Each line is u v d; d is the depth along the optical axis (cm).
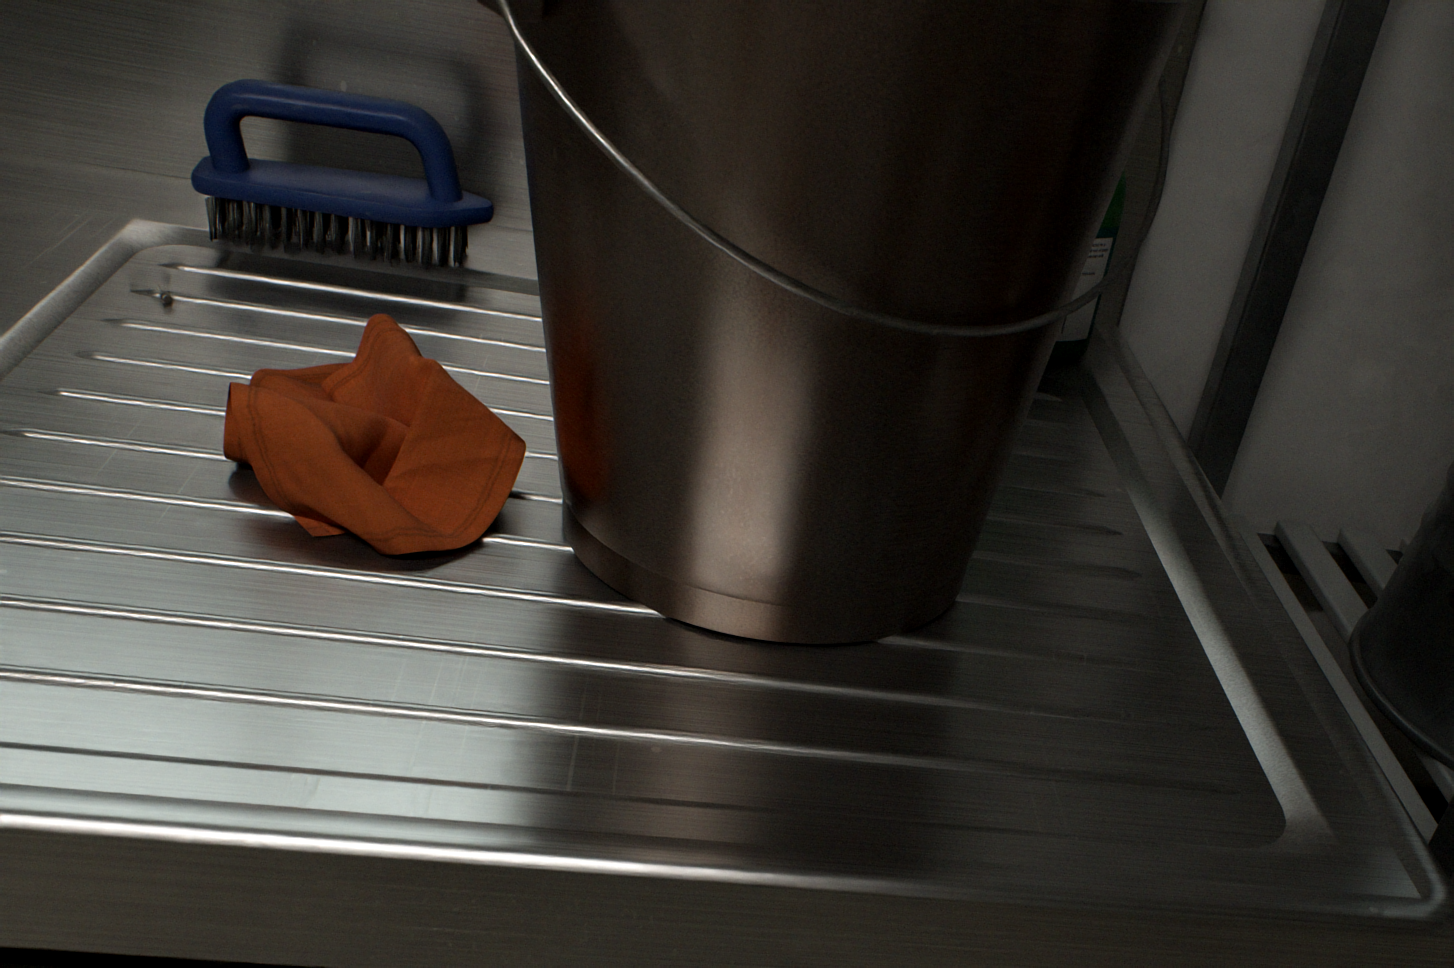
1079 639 65.2
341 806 45.5
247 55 85.1
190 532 57.7
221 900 44.7
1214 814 55.9
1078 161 49.7
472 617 56.8
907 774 54.0
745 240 47.9
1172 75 91.6
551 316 55.4
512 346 79.0
